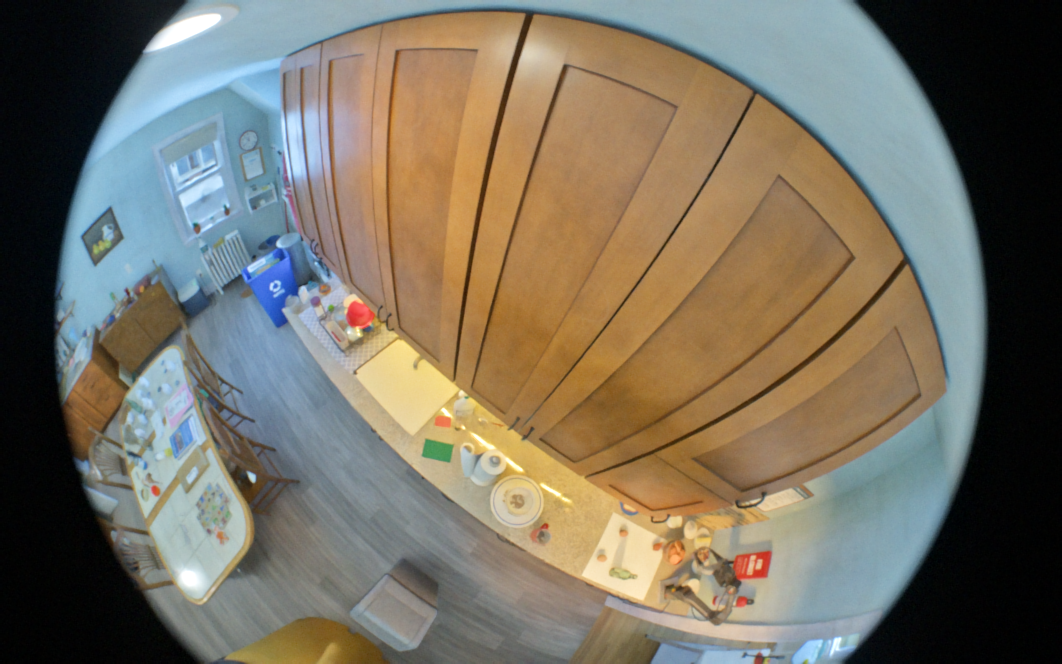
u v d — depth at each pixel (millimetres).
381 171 533
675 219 289
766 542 736
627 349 450
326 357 1309
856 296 165
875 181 78
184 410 771
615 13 149
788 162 163
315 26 210
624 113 249
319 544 1187
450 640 996
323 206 829
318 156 659
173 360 880
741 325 311
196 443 725
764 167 186
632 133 260
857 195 115
